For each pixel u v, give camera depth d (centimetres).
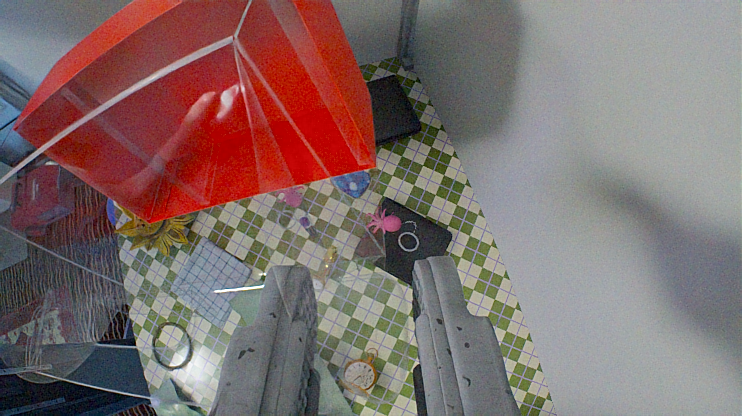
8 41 25.2
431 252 48.5
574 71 23.6
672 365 20.1
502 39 31.3
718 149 13.5
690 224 16.9
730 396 14.1
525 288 45.3
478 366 6.2
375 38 54.0
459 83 44.8
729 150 12.7
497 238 50.1
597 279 28.8
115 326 129.9
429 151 55.4
